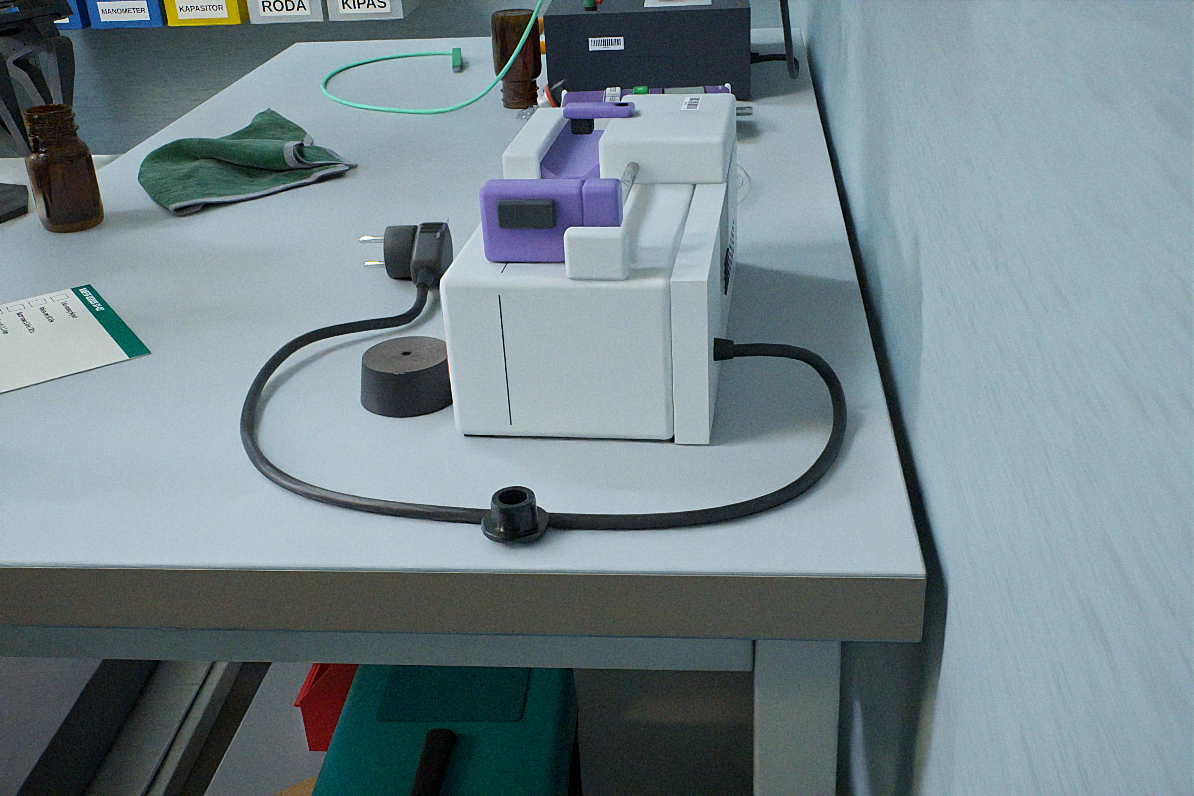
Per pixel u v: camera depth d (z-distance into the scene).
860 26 0.909
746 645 0.599
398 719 1.108
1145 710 0.275
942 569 0.548
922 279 0.606
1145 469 0.275
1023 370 0.392
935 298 0.566
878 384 0.685
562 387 0.628
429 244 0.836
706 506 0.582
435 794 1.004
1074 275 0.332
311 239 0.945
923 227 0.602
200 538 0.577
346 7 2.513
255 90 1.412
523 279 0.608
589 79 1.261
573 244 0.594
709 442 0.632
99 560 0.565
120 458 0.650
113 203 1.051
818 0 1.380
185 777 1.505
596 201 0.603
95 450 0.659
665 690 1.404
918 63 0.618
